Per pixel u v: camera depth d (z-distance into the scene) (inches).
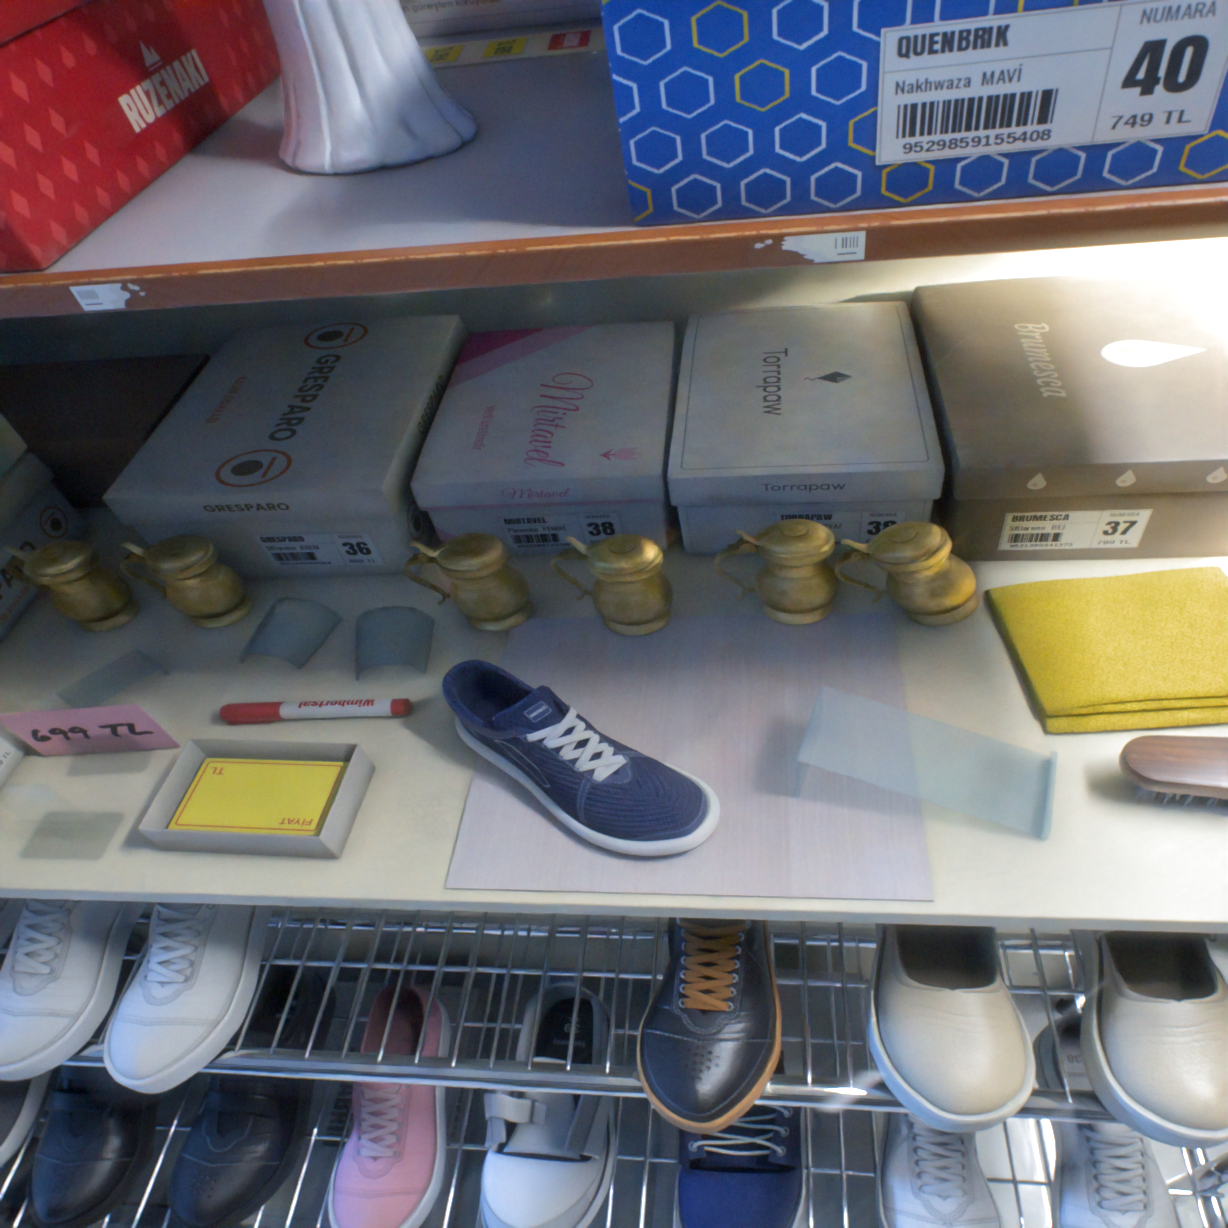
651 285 40.66
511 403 36.97
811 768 28.08
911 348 36.35
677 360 43.63
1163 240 13.80
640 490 33.26
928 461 31.22
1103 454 29.66
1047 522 31.78
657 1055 29.09
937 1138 34.33
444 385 39.38
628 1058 55.01
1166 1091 26.15
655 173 14.42
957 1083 26.76
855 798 27.17
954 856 25.65
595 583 32.16
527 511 34.71
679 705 30.36
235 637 35.15
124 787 30.58
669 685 31.01
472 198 16.87
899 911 24.71
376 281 15.30
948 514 33.41
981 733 28.42
